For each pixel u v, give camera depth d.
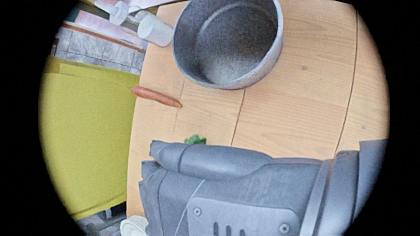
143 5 0.503
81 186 0.587
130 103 0.772
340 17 0.194
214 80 0.299
